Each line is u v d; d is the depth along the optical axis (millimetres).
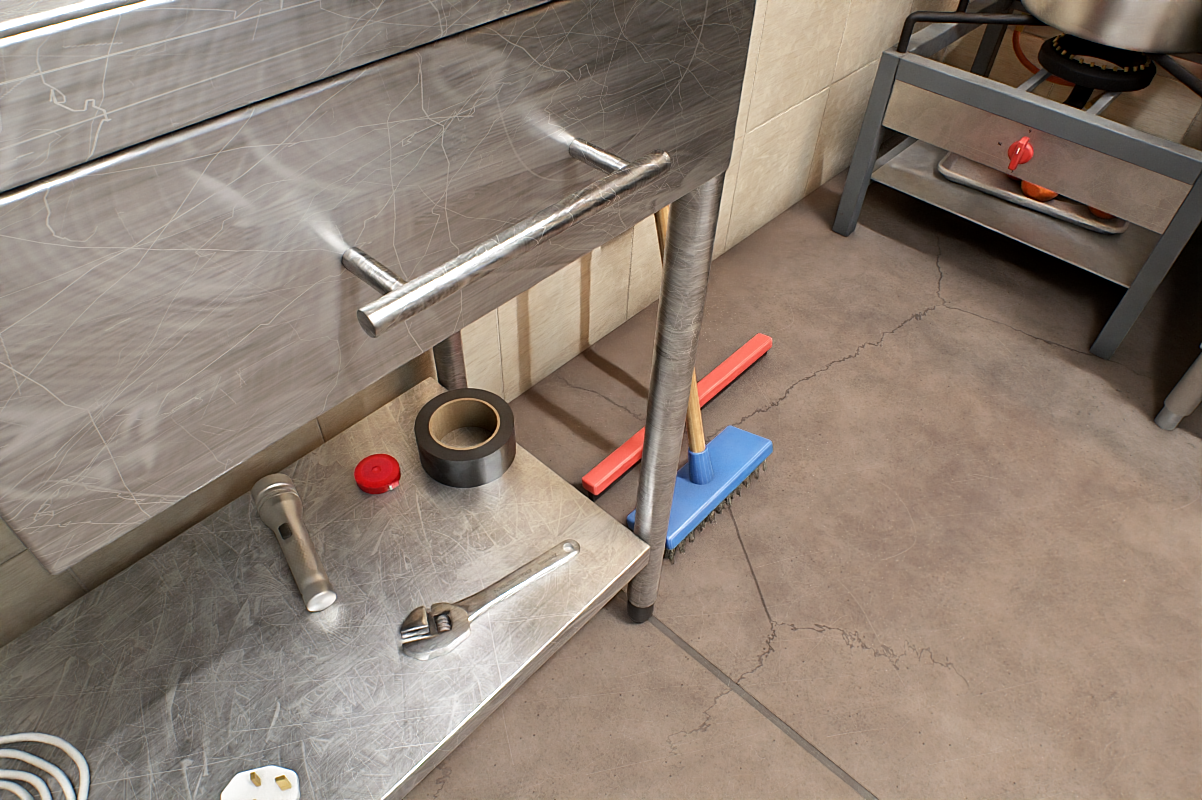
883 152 1909
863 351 1392
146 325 260
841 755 898
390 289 292
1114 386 1348
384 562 830
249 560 826
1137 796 872
